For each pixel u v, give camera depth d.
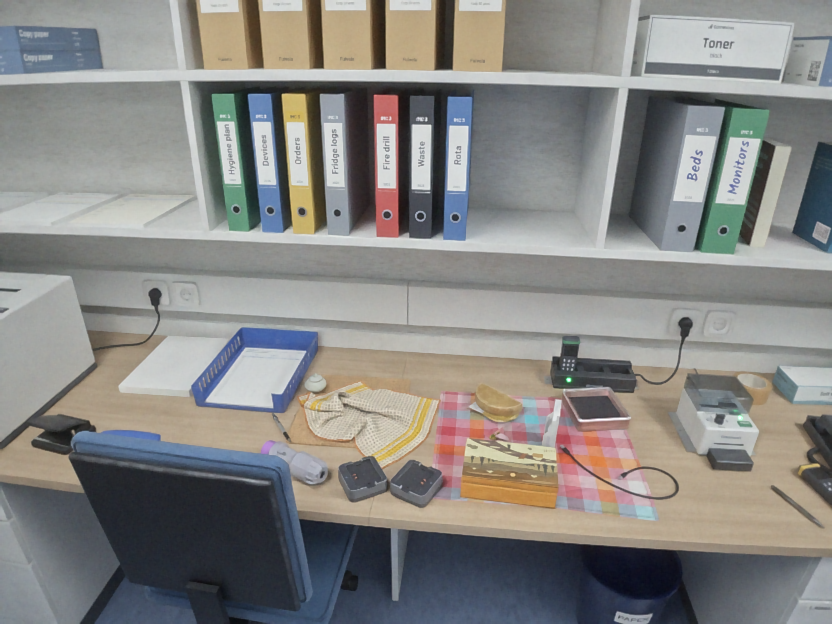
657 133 1.252
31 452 1.244
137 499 0.976
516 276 1.585
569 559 1.877
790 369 1.518
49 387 1.396
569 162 1.430
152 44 1.406
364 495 1.134
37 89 1.488
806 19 1.223
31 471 1.187
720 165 1.113
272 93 1.168
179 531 1.008
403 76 1.094
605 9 1.201
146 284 1.659
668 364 1.633
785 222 1.434
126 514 1.007
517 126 1.405
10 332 1.258
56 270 1.686
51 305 1.390
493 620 1.666
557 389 1.528
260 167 1.216
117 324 1.783
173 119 1.489
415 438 1.321
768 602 1.215
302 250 1.620
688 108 1.070
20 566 1.344
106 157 1.556
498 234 1.290
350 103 1.215
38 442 1.254
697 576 1.602
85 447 0.965
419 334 1.690
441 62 1.264
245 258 1.651
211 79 1.134
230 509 0.948
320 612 1.211
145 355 1.664
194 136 1.191
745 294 1.534
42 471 1.188
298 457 1.173
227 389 1.491
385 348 1.712
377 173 1.195
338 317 1.651
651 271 1.535
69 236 1.683
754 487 1.174
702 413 1.291
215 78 1.132
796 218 1.337
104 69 1.360
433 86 1.384
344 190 1.220
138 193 1.595
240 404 1.430
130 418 1.376
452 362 1.655
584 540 1.067
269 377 1.550
